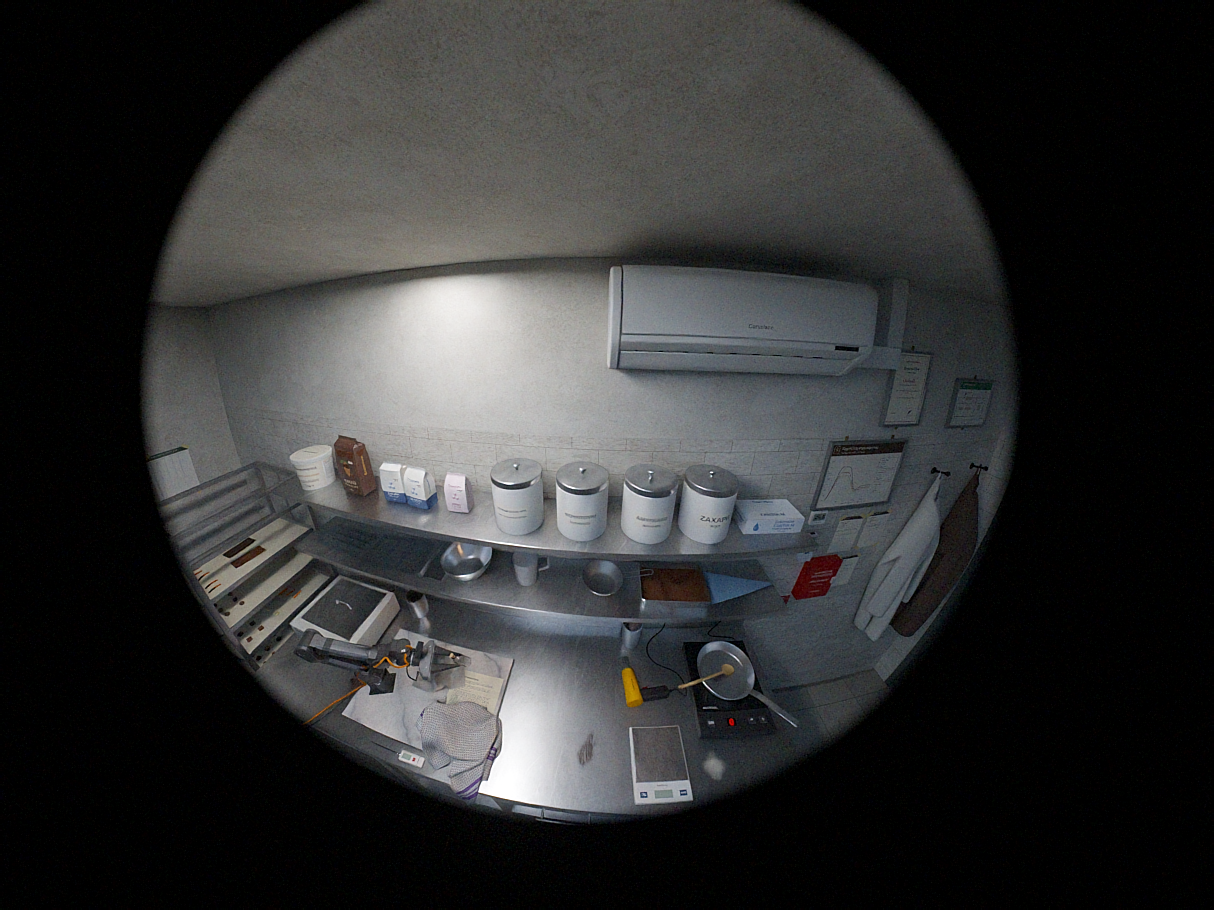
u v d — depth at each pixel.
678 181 0.361
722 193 0.380
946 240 0.346
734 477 0.750
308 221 0.401
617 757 0.577
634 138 0.273
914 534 0.810
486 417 0.939
